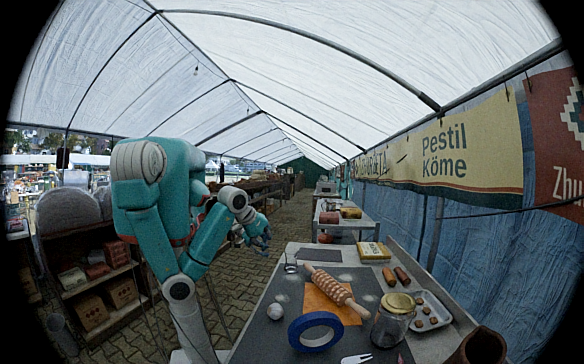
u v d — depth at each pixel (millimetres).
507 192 358
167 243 347
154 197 324
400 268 728
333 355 310
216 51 1788
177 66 2027
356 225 1358
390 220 1812
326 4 581
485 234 511
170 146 394
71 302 399
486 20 204
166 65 1882
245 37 1229
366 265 849
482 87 436
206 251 433
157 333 876
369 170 2403
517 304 215
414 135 1100
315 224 1371
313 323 318
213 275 2038
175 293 348
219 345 979
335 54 980
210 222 453
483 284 453
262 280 2085
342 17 628
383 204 2050
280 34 1028
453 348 239
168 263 346
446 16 315
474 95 479
